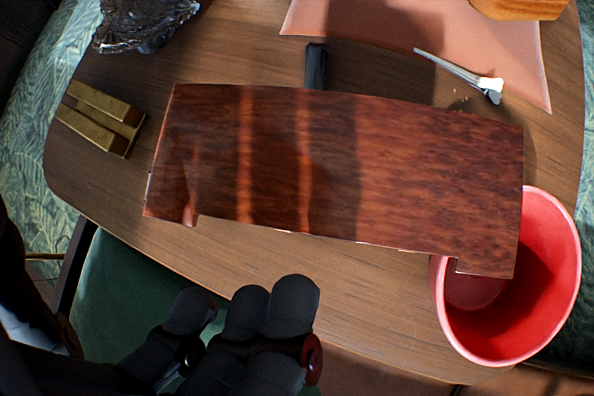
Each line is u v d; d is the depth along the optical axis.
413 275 0.260
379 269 0.266
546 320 0.162
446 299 0.246
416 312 0.256
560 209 0.157
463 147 0.092
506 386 0.473
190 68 0.320
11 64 1.331
